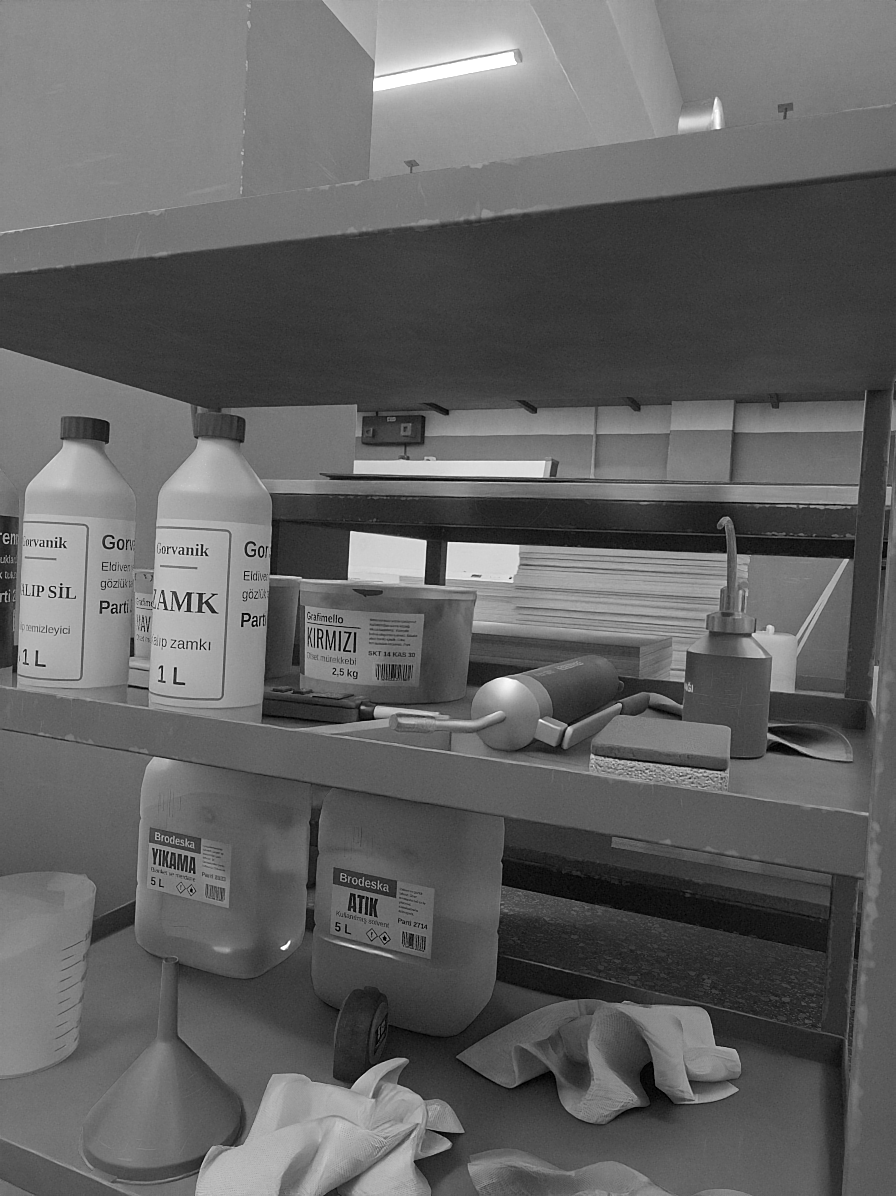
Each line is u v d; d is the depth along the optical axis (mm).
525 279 598
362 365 883
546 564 2713
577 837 1276
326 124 1606
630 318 674
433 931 875
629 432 6039
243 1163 647
